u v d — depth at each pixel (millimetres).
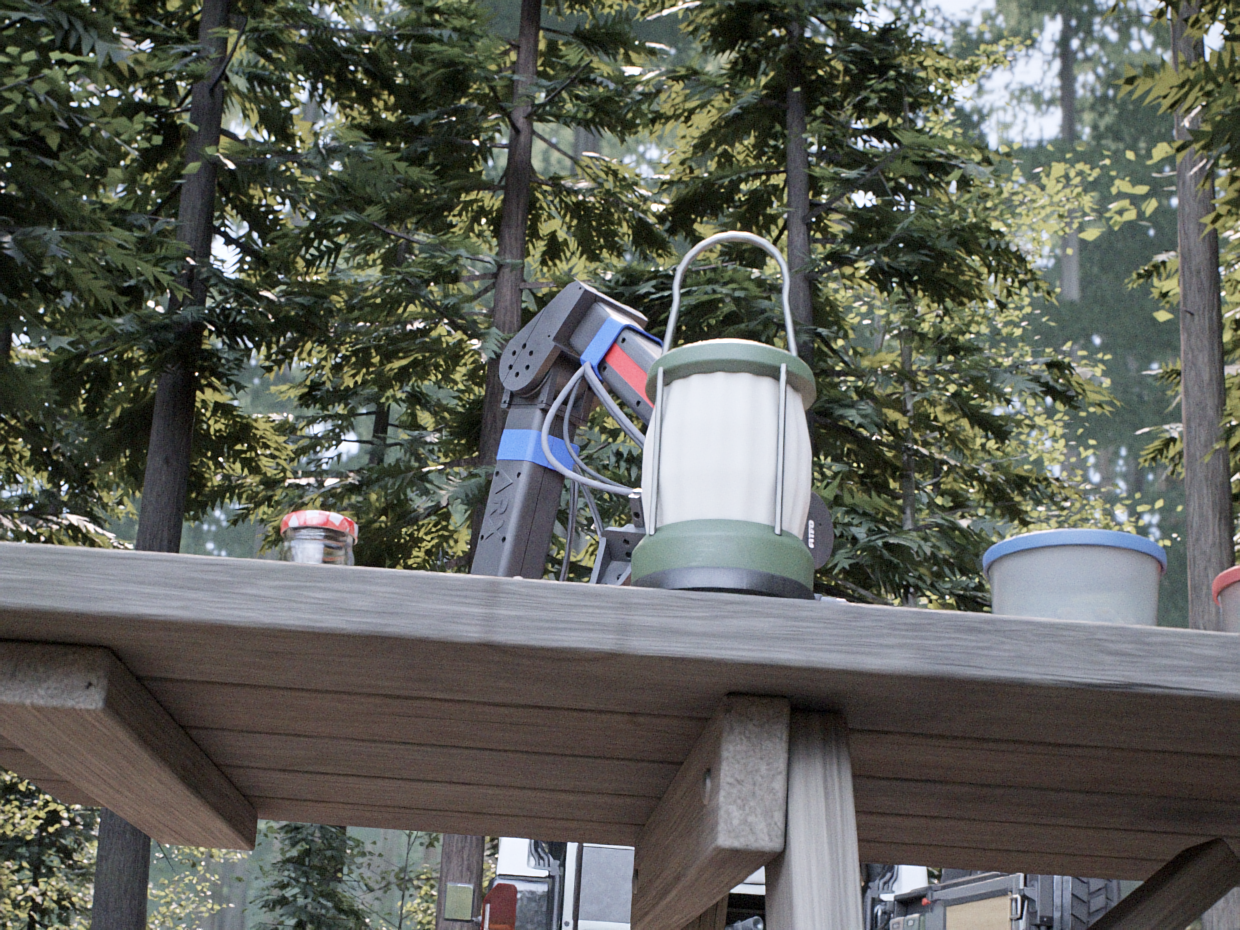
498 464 1577
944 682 911
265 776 1382
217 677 1028
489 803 1435
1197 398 13158
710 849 978
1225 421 12208
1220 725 963
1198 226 13453
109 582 905
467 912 8959
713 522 967
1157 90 11122
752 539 960
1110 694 910
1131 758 1071
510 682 985
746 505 972
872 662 903
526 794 1375
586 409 1580
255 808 1567
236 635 921
